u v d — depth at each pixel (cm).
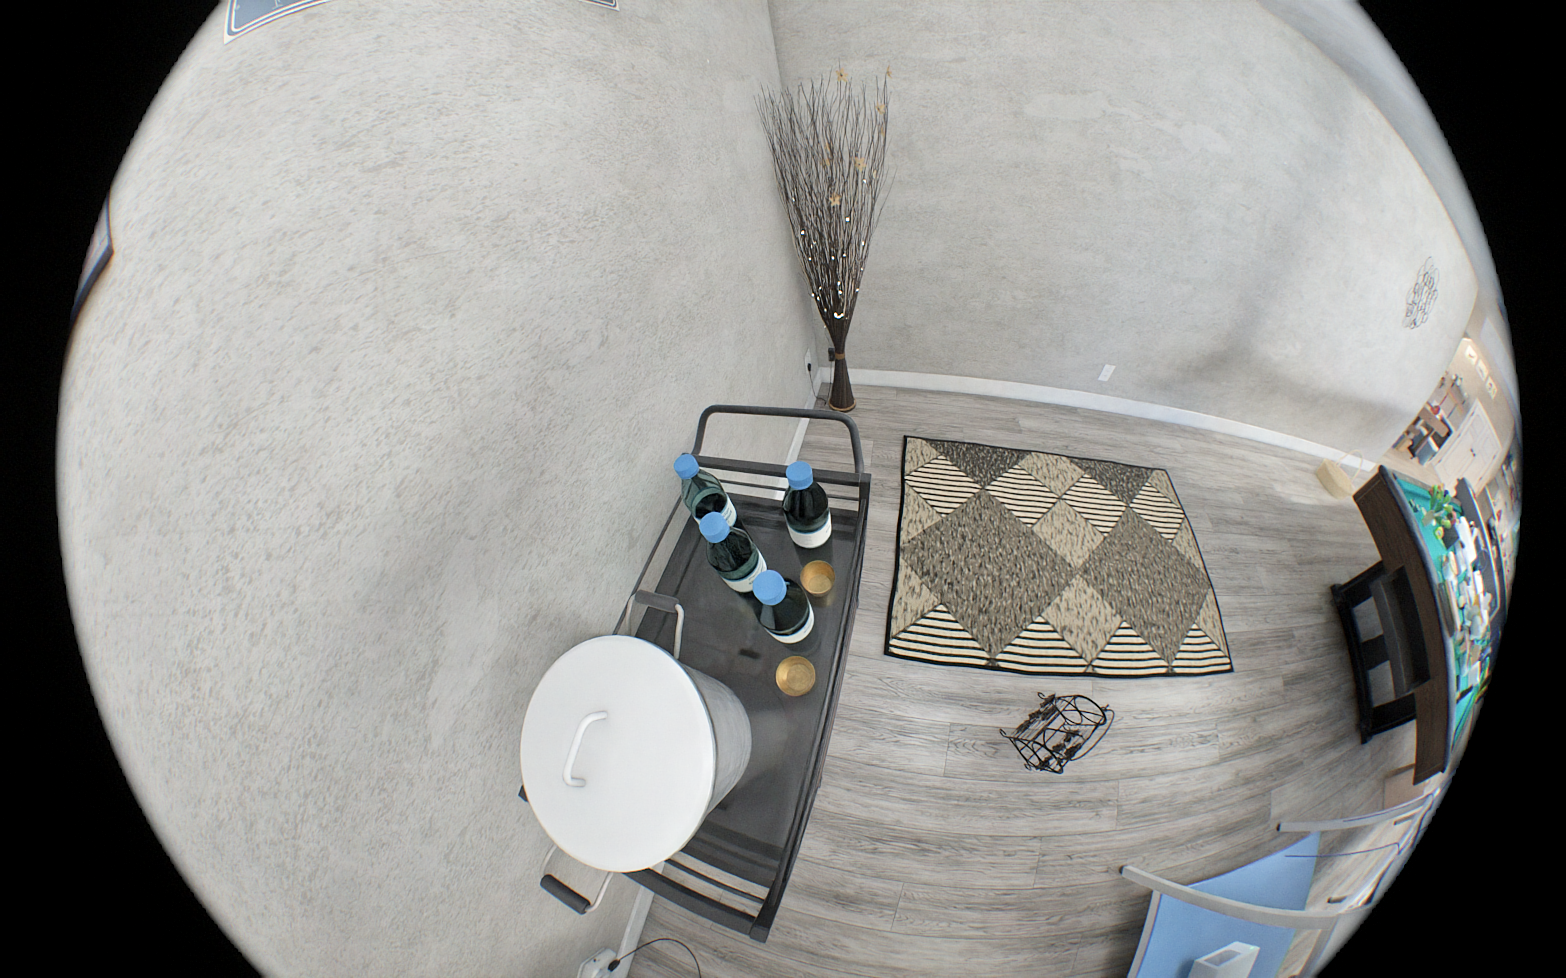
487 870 20.2
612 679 27.2
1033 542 120.0
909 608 114.2
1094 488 128.9
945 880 53.3
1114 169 74.2
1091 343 135.6
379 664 17.8
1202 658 67.9
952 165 100.5
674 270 61.6
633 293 52.1
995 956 30.9
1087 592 100.9
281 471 10.7
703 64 49.5
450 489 27.6
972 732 82.5
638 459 60.5
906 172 108.6
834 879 59.5
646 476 63.3
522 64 19.3
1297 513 78.3
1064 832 52.5
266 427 9.1
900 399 191.9
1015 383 170.6
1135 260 96.3
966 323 155.1
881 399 194.3
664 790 20.4
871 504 148.1
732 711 35.2
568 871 34.1
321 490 14.3
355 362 16.3
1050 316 134.9
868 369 197.0
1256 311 74.6
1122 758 60.7
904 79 79.1
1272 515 86.1
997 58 61.9
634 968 36.4
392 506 21.2
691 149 56.2
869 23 64.6
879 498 149.5
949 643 102.9
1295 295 54.1
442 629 25.7
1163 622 83.0
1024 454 149.9
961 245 125.8
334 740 10.6
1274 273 57.0
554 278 36.6
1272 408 97.8
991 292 137.8
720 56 53.6
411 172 15.4
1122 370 138.0
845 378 177.6
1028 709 82.2
